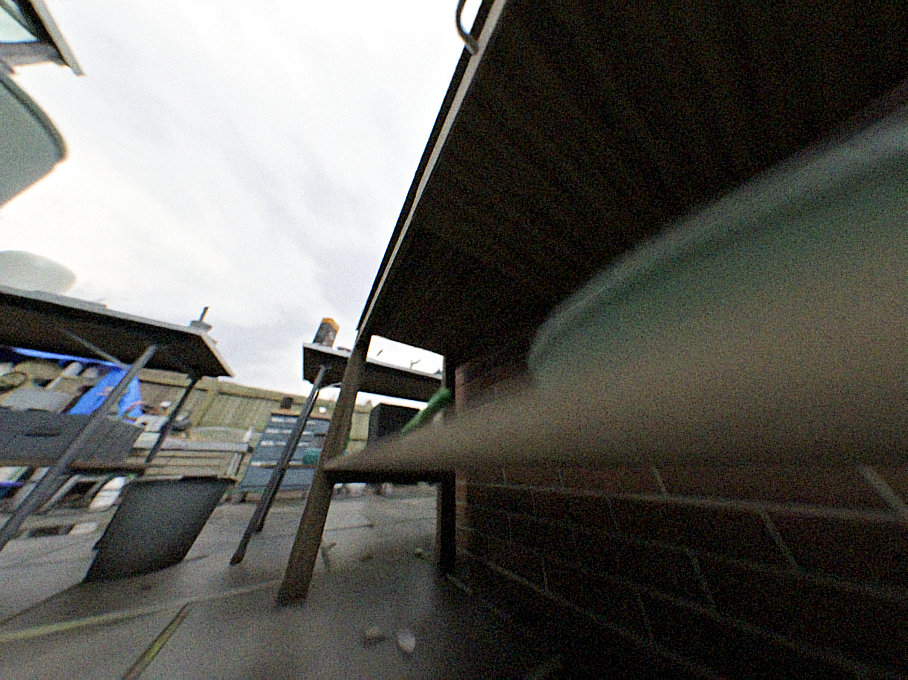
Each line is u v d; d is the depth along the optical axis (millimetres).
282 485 2182
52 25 740
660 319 86
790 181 68
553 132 301
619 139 307
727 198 457
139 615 456
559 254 470
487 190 363
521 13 222
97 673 326
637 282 95
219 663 344
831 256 61
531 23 227
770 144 311
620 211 392
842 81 261
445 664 343
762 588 304
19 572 646
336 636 400
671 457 69
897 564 243
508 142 310
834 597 265
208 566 688
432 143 414
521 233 429
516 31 232
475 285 732
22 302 715
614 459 82
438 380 1518
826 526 280
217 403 3972
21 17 780
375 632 406
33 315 793
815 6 219
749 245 72
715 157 324
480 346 996
